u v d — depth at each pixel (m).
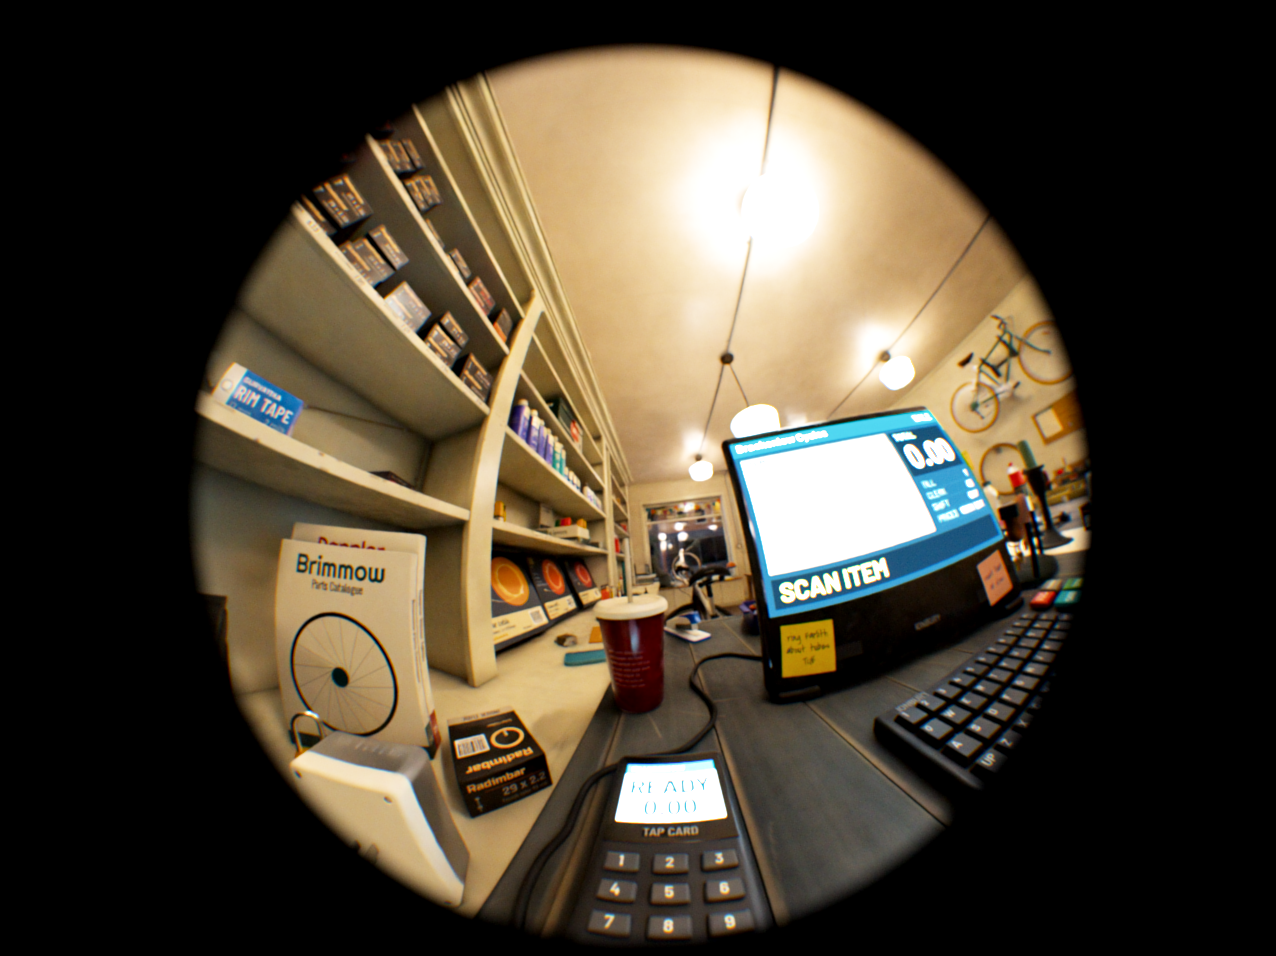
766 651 0.192
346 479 0.155
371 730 0.080
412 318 0.231
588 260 1.018
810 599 0.194
